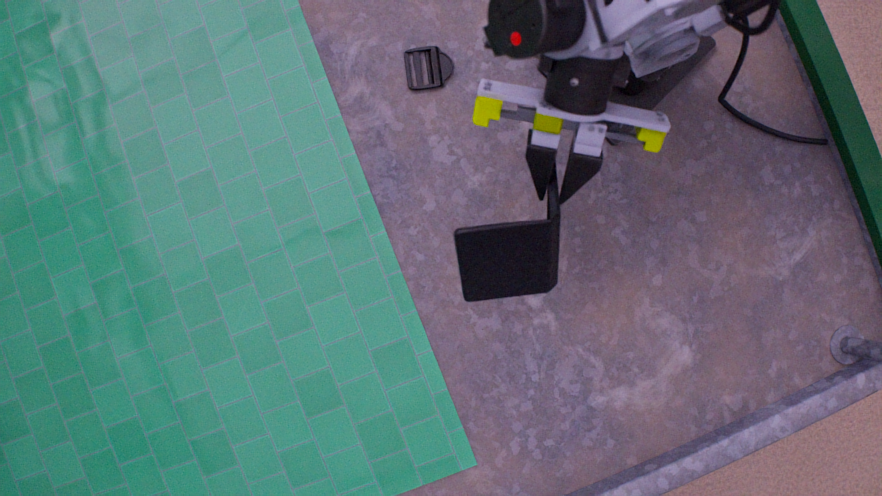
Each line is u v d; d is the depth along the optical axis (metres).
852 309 0.659
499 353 0.659
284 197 0.665
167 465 0.653
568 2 0.381
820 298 0.660
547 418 0.656
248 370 0.657
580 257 0.663
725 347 0.658
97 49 0.672
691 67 0.661
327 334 0.659
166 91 0.670
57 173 0.666
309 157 0.666
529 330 0.660
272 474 0.653
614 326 0.659
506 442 0.655
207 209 0.664
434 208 0.665
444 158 0.667
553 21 0.390
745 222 0.664
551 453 0.654
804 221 0.664
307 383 0.657
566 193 0.534
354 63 0.671
